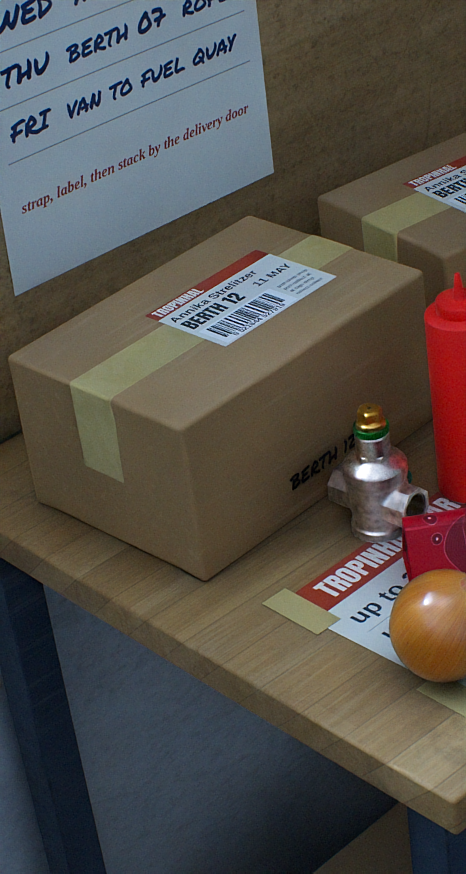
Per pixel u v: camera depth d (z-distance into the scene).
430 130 2.060
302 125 1.937
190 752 2.144
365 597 1.565
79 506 1.684
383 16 1.961
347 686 1.481
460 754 1.405
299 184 1.960
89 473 1.647
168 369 1.604
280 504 1.641
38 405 1.656
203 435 1.551
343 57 1.943
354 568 1.598
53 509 1.717
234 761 2.197
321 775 2.309
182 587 1.605
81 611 1.969
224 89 1.854
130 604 1.595
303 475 1.649
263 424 1.596
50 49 1.708
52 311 1.806
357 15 1.937
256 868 2.287
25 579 1.808
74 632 1.971
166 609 1.584
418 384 1.728
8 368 1.794
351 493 1.612
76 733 2.019
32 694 1.860
